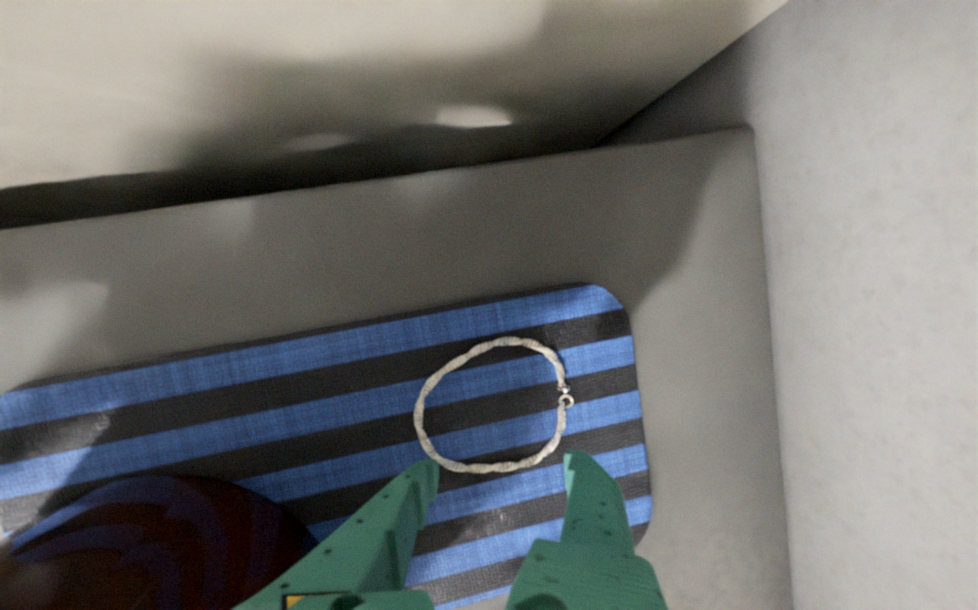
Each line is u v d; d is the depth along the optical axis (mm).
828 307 156
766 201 175
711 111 196
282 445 150
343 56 118
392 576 85
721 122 191
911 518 140
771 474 188
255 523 134
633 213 165
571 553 57
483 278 158
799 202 160
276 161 201
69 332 139
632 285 168
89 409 139
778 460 188
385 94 147
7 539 114
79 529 111
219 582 110
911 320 129
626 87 181
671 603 187
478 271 158
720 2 123
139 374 141
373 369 153
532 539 170
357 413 153
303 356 148
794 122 156
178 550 112
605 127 241
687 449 180
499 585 169
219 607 105
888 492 146
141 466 144
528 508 168
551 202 160
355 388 152
